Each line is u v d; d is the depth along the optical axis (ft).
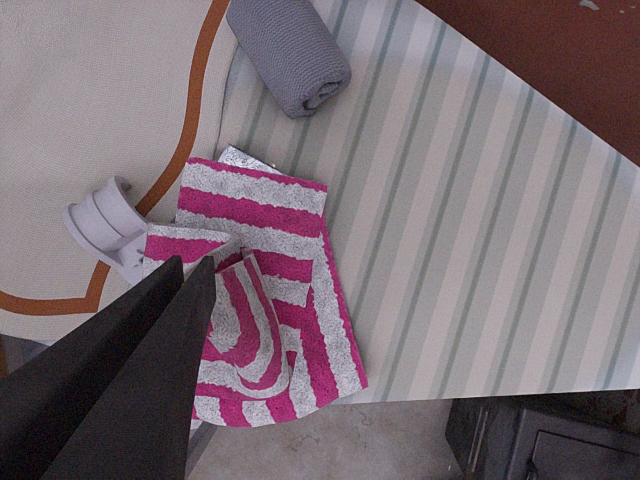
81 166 1.078
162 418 0.260
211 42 1.081
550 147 1.082
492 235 1.077
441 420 3.866
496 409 2.929
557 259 1.076
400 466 3.858
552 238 1.077
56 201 1.076
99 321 0.371
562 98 1.607
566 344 1.072
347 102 1.084
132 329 0.398
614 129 1.720
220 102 1.078
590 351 1.072
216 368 1.004
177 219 1.026
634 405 2.926
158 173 1.077
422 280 1.075
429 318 1.073
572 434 2.511
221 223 1.031
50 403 0.278
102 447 0.235
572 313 1.074
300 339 1.058
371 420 3.866
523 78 1.552
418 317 1.073
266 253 1.028
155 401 0.273
